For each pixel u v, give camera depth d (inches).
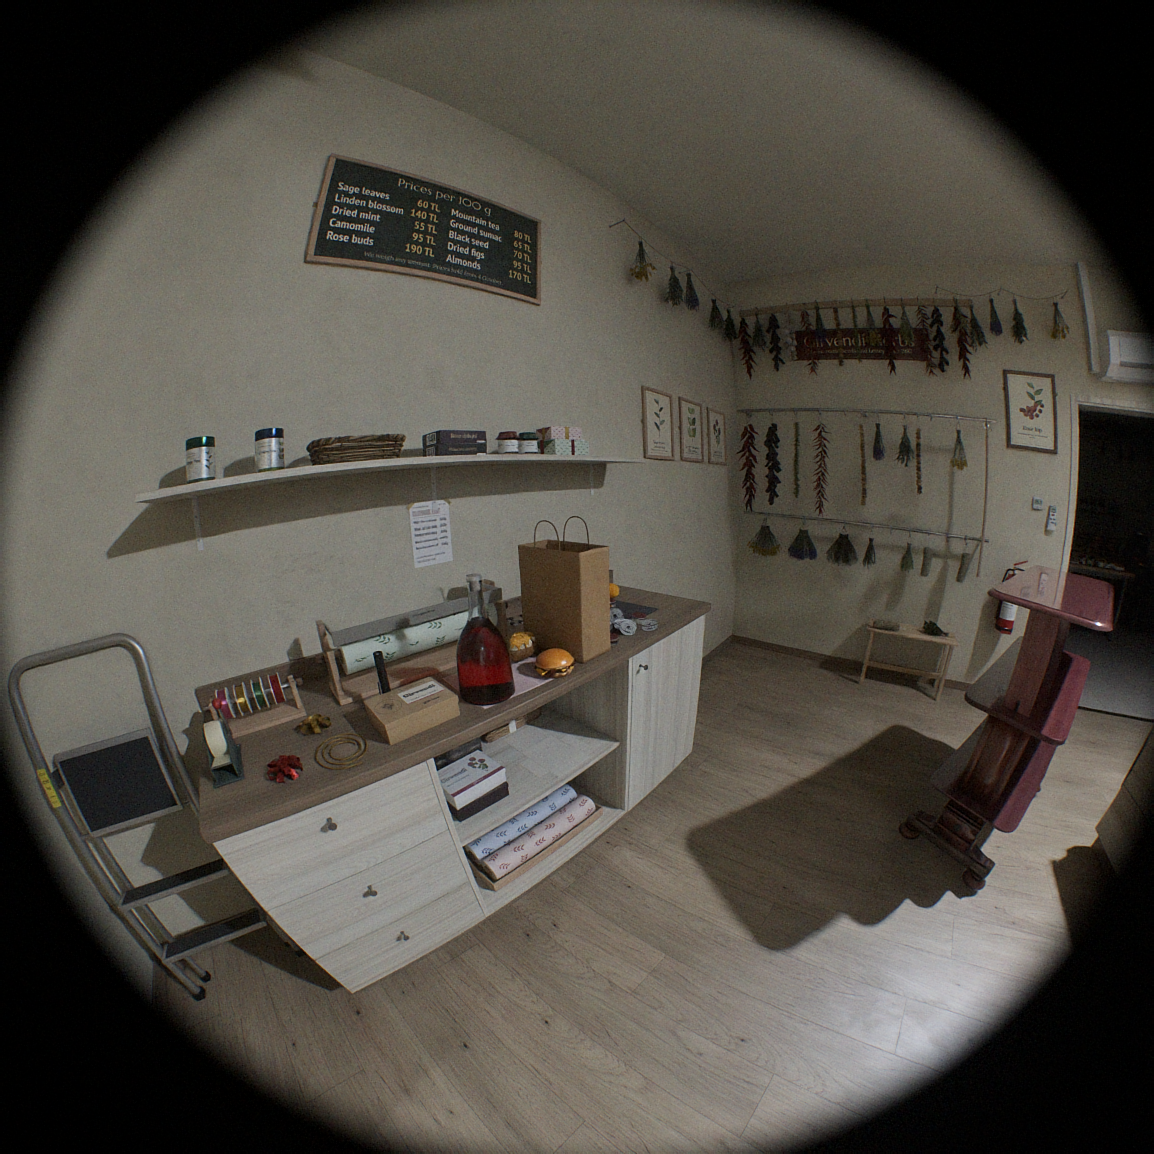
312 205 26.27
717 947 33.86
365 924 24.72
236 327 25.69
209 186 16.36
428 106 29.65
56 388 12.19
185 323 21.04
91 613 18.20
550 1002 27.62
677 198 62.87
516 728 57.86
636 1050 21.06
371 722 31.70
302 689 36.25
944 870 32.99
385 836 27.17
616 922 39.97
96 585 18.62
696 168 50.98
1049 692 28.84
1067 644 83.04
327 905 22.05
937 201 37.51
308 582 38.44
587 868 50.26
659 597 69.07
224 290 23.05
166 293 18.18
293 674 36.93
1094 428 103.41
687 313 89.85
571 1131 12.37
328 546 39.88
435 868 31.26
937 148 25.27
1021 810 25.92
